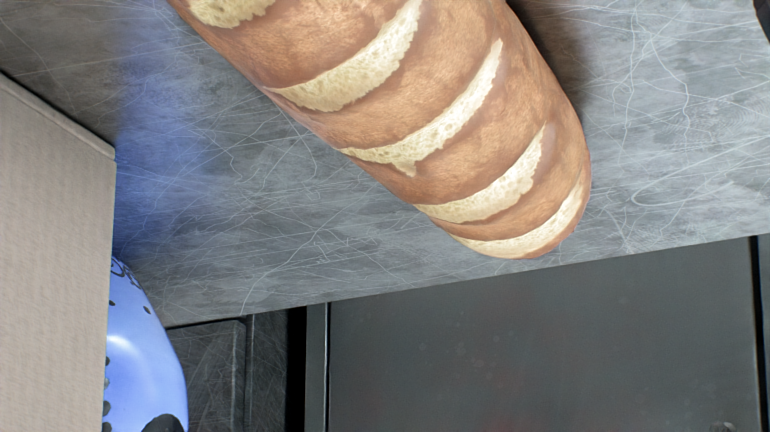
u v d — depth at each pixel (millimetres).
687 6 639
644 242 819
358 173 758
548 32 655
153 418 781
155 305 890
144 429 778
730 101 700
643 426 1984
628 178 761
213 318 904
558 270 2077
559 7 640
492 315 2092
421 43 562
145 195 778
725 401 1958
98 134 728
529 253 710
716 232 809
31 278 679
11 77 687
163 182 767
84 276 706
